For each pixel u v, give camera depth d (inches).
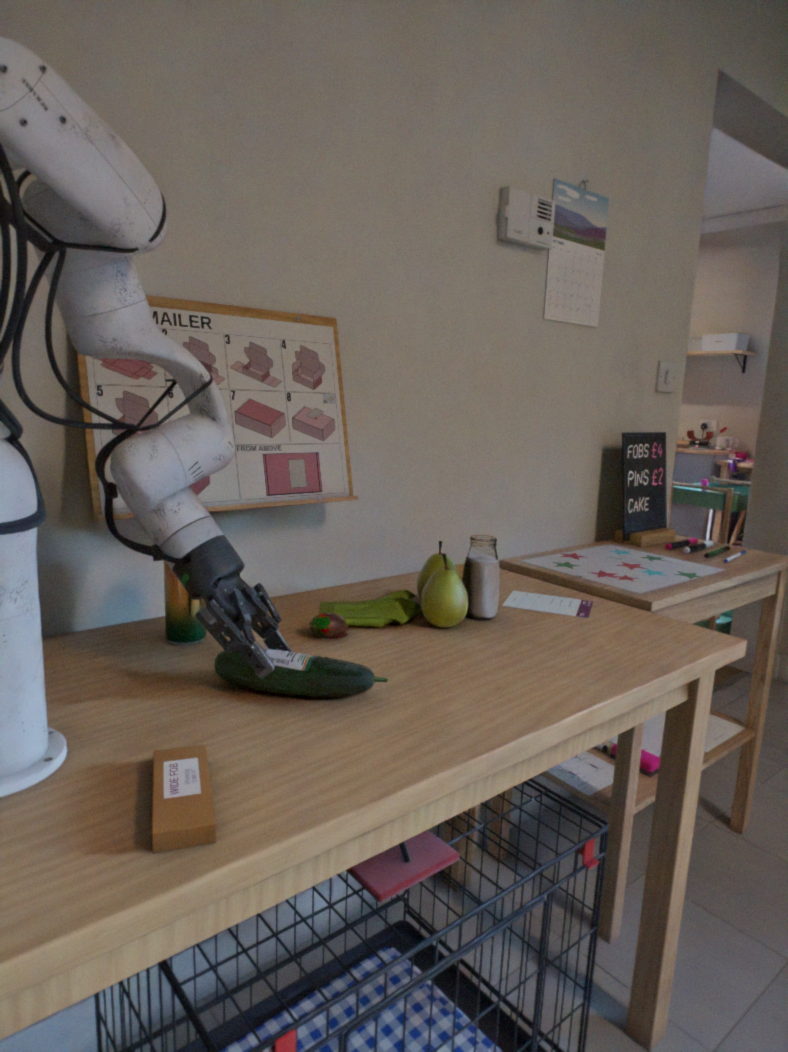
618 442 72.45
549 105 57.48
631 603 51.07
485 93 52.85
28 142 20.21
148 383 38.98
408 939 55.49
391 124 47.93
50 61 34.48
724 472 197.10
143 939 20.96
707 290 217.27
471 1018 48.58
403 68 47.78
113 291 25.93
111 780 24.57
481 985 51.80
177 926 21.66
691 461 203.81
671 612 53.70
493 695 32.93
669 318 74.67
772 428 109.34
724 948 56.22
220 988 50.63
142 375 38.78
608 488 72.72
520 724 30.08
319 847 22.57
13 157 20.38
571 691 33.73
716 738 67.36
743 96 78.86
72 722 28.67
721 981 52.94
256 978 47.84
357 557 52.60
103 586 40.68
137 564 41.76
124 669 34.24
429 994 49.55
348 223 47.10
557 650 39.23
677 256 73.62
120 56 36.45
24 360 36.04
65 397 37.61
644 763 60.17
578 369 66.01
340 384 47.43
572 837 69.96
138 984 32.84
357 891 33.94
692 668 38.01
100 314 25.97
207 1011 48.71
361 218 47.69
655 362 74.37
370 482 52.17
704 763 62.61
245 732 28.43
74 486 38.69
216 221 41.26
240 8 40.00
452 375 55.67
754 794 79.03
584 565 59.90
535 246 58.37
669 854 44.30
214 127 40.23
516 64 54.37
